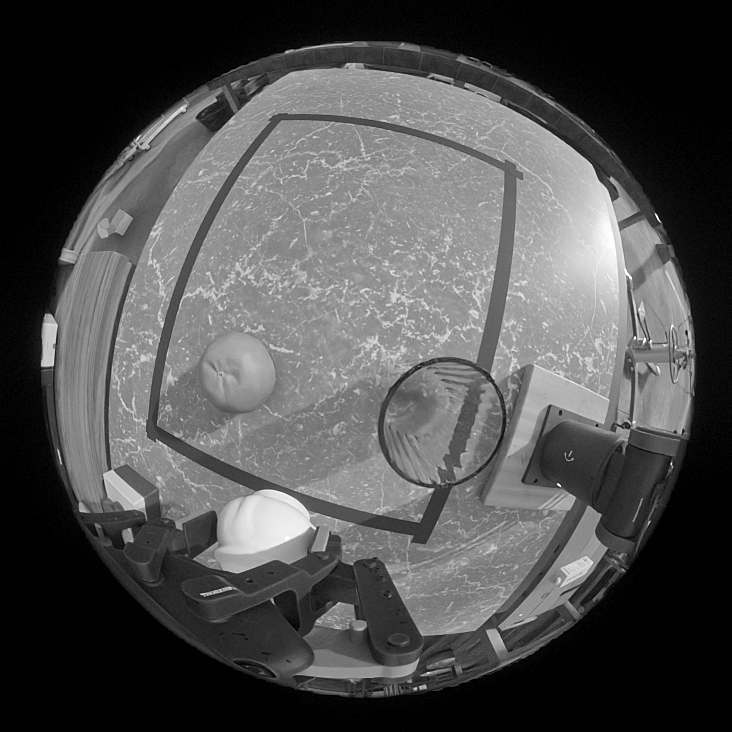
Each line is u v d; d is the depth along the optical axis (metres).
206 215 0.213
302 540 0.116
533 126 0.215
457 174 0.216
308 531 0.124
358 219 0.217
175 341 0.216
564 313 0.221
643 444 0.087
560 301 0.221
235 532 0.106
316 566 0.077
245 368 0.171
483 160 0.216
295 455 0.220
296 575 0.064
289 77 0.207
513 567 0.227
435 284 0.219
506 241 0.219
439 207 0.217
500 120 0.215
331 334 0.218
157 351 0.216
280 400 0.219
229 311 0.217
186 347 0.217
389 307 0.219
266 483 0.220
